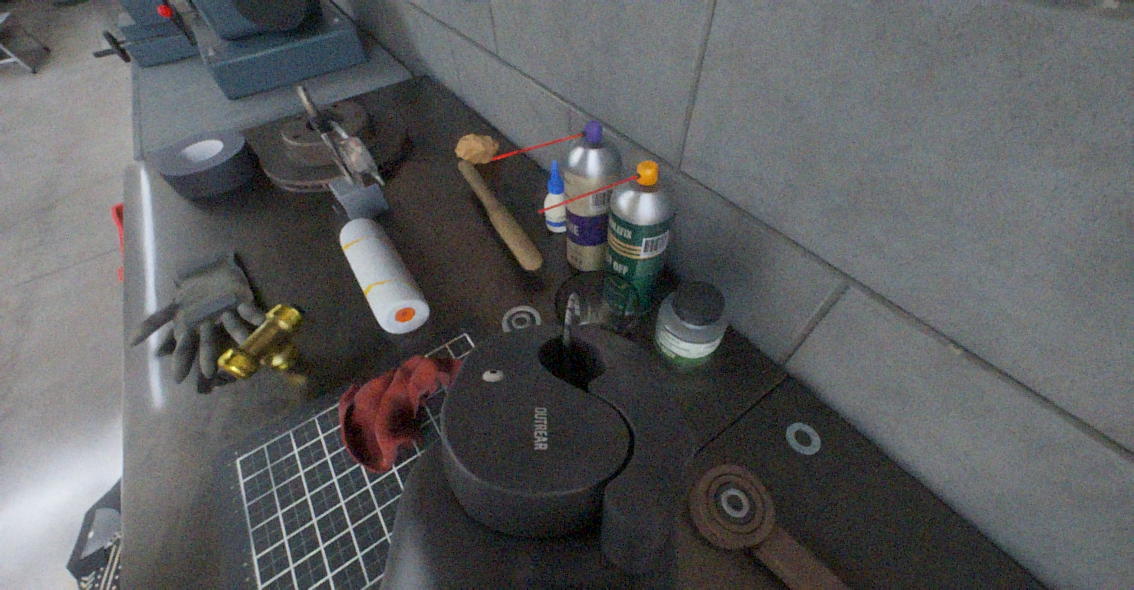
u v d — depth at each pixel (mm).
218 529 367
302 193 685
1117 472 256
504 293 527
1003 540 342
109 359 1539
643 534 71
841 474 373
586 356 157
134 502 385
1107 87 190
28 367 1532
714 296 405
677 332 411
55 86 3197
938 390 326
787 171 342
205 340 477
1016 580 319
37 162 2476
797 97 307
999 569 324
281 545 354
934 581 321
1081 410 256
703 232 463
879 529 344
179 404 447
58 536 1161
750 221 400
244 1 878
